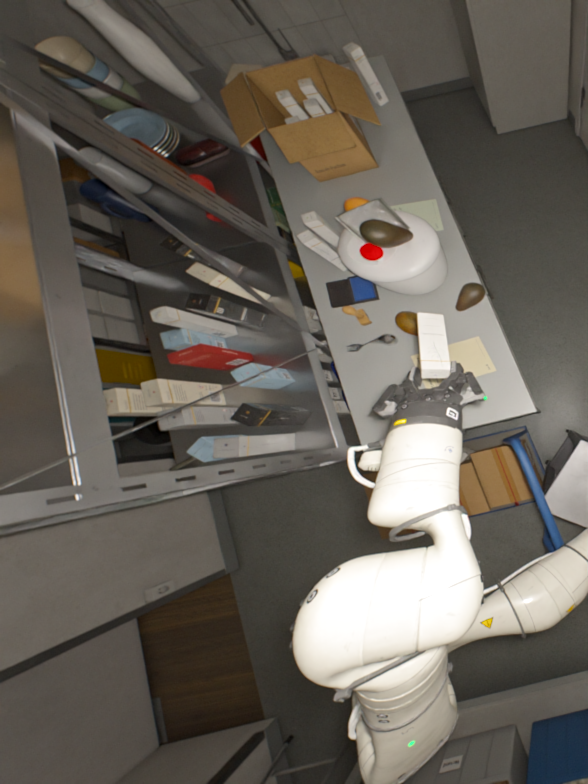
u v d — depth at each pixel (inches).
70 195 64.92
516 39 58.09
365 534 62.19
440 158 75.25
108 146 19.21
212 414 25.11
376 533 62.16
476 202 73.09
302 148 28.63
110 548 47.20
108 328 60.20
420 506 8.20
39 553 41.22
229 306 26.02
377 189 33.91
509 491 48.99
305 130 28.21
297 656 5.66
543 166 74.05
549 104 71.61
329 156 31.75
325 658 5.56
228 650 59.63
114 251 66.91
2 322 13.62
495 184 73.68
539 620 14.59
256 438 23.97
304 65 29.51
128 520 50.22
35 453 12.66
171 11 54.95
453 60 71.96
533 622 14.52
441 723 10.23
